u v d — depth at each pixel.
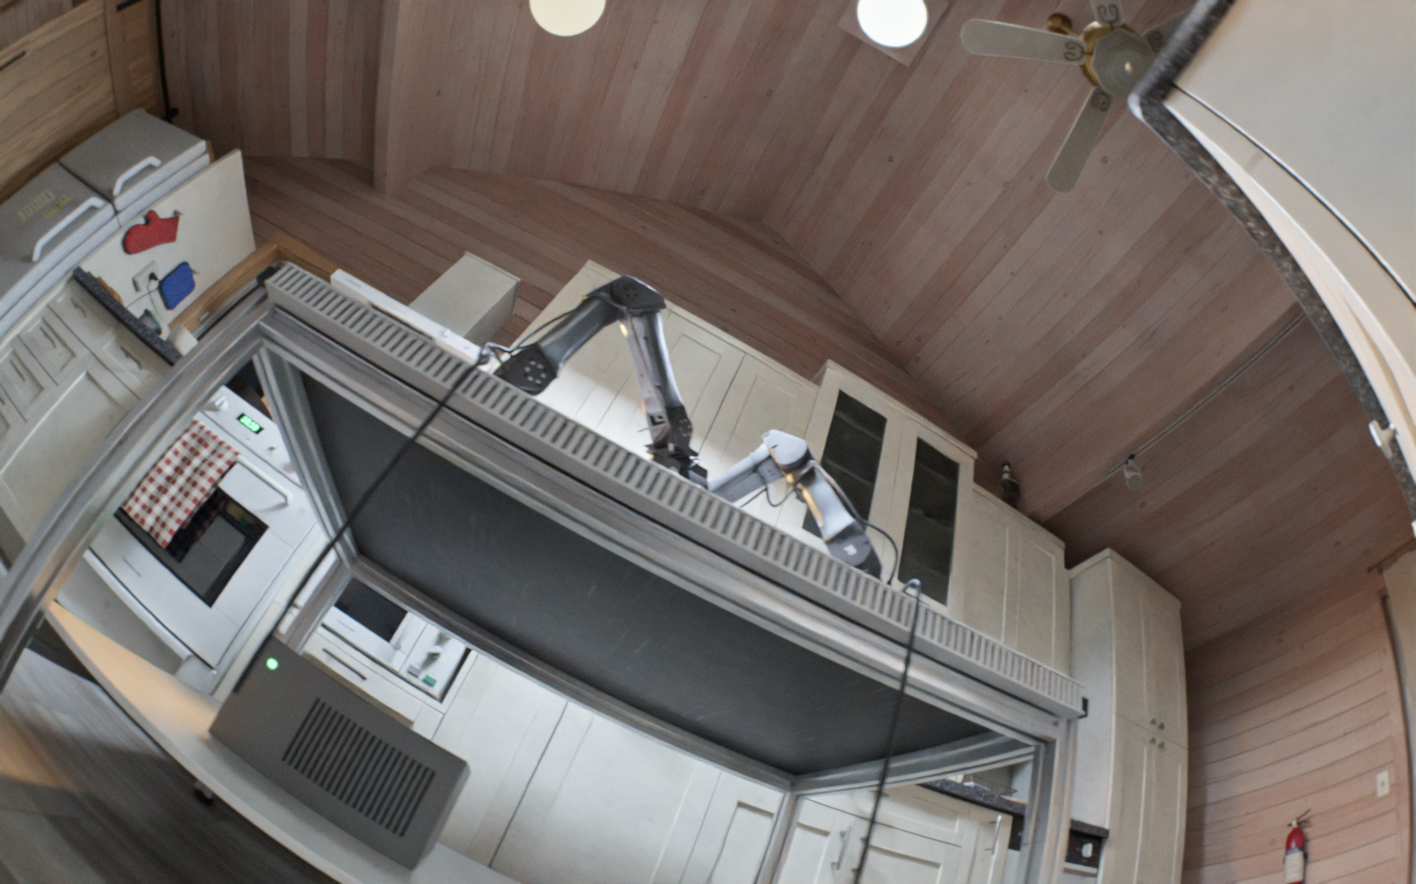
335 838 0.486
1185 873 1.852
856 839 1.442
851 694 0.841
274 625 0.376
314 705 0.622
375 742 0.630
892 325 3.683
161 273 1.849
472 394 0.603
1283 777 1.629
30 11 1.497
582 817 1.269
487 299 2.479
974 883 1.459
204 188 1.860
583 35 2.699
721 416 2.449
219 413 1.360
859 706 0.866
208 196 1.910
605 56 2.834
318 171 2.866
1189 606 2.664
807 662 0.804
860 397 2.796
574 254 3.190
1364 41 0.104
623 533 0.620
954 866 1.470
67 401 1.182
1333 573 1.867
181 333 1.505
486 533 0.865
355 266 2.610
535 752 1.313
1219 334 2.013
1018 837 1.584
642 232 3.511
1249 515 2.253
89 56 1.359
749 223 3.998
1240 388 2.136
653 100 3.128
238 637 1.139
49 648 0.361
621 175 3.559
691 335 2.645
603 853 1.234
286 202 2.660
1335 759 1.374
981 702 0.649
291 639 1.093
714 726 1.193
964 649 0.636
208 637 1.068
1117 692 2.082
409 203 2.972
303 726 0.601
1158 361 2.411
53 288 1.274
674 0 2.596
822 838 1.425
